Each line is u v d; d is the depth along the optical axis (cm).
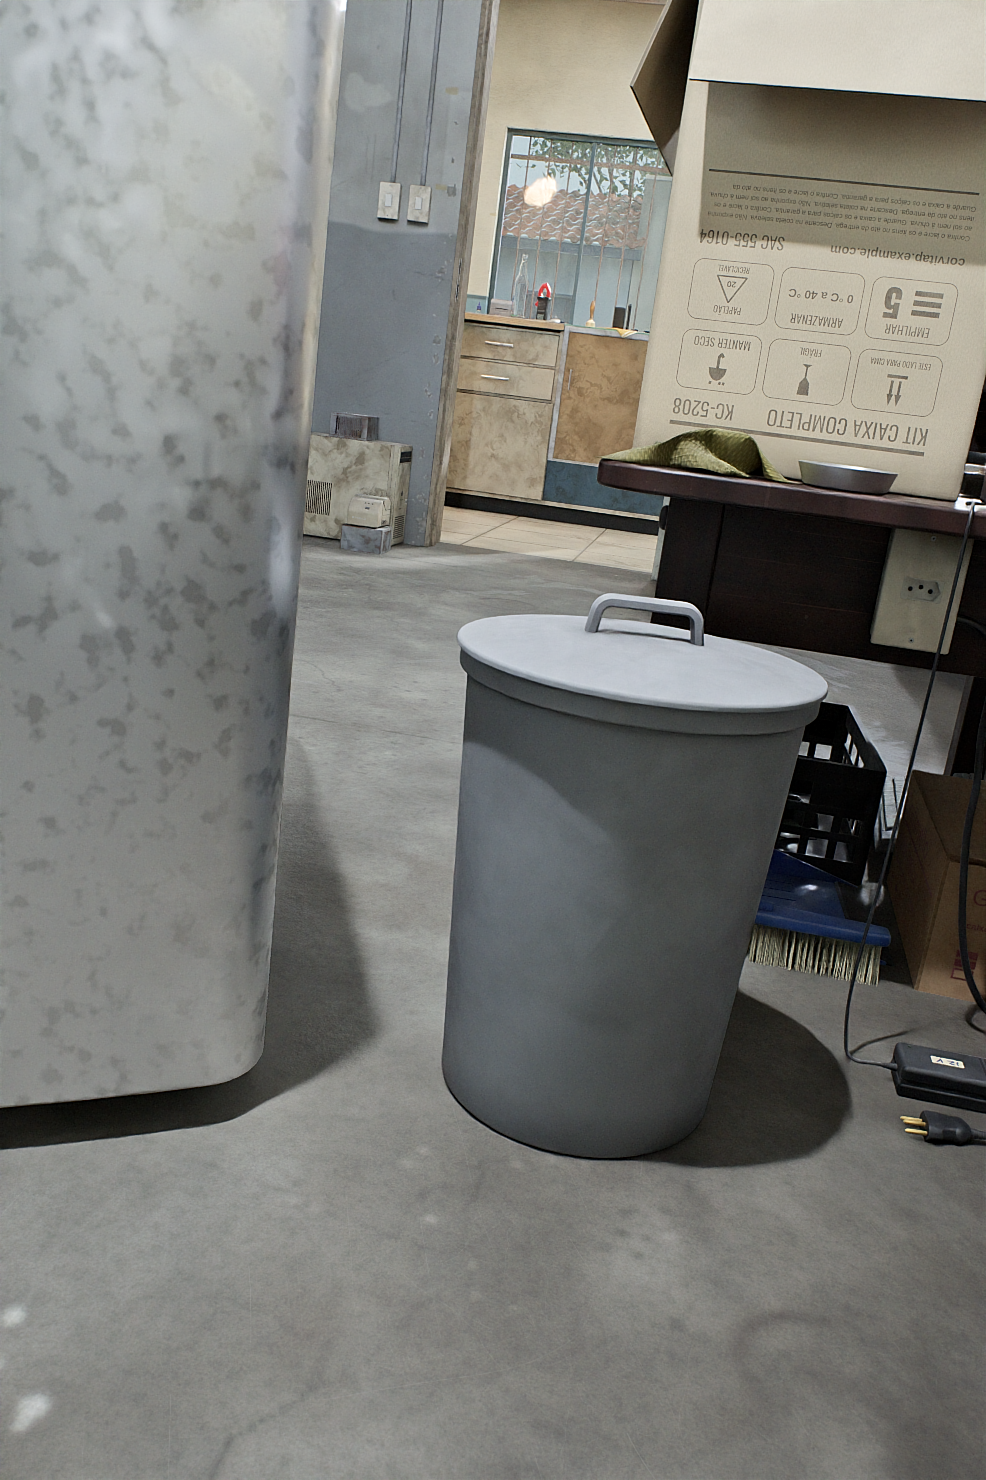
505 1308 82.6
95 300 76.3
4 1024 88.9
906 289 115.6
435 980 126.9
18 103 71.6
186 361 79.5
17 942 87.3
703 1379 78.5
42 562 80.0
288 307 81.4
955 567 115.3
